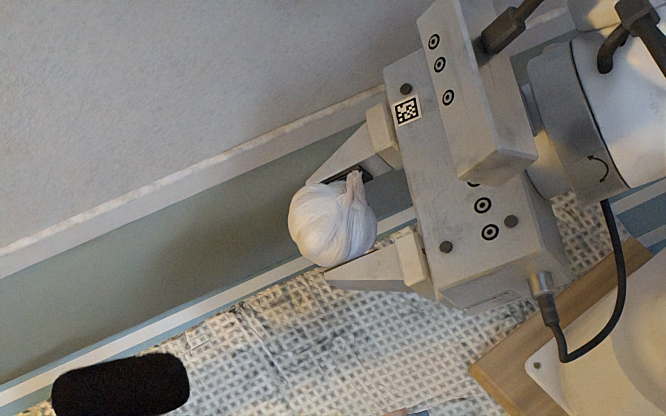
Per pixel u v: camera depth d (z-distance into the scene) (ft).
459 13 1.489
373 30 2.171
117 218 2.341
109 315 2.883
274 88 2.195
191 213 2.546
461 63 1.475
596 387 2.245
